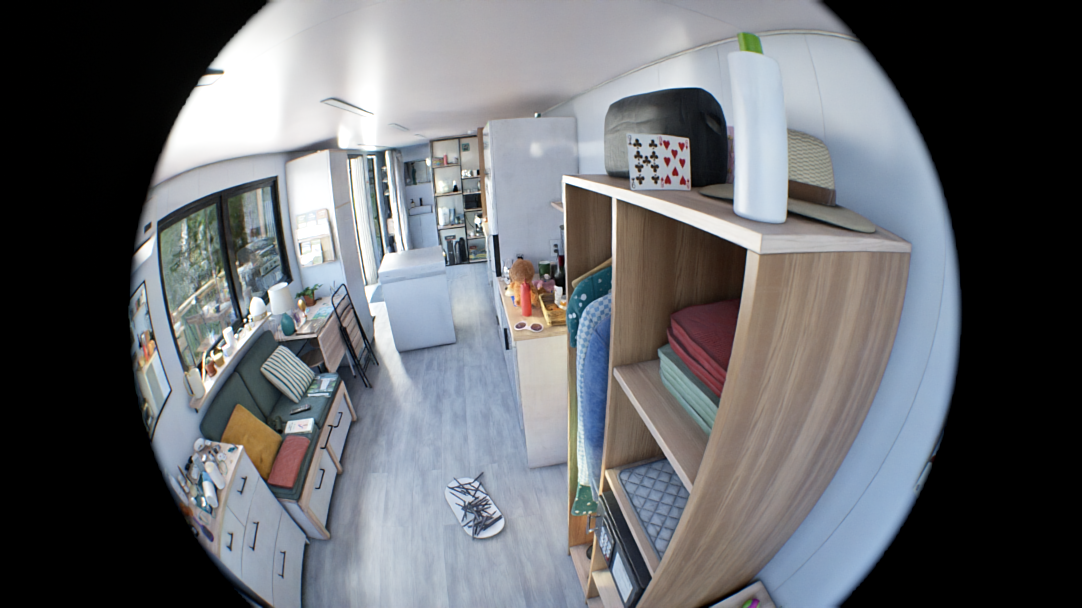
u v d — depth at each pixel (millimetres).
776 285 294
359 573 1345
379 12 508
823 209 373
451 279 5489
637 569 640
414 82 1333
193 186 1087
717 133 586
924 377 322
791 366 345
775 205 306
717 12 536
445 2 551
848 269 314
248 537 840
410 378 3113
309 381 2185
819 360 359
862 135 414
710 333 564
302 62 628
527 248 2541
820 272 303
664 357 625
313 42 524
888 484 369
